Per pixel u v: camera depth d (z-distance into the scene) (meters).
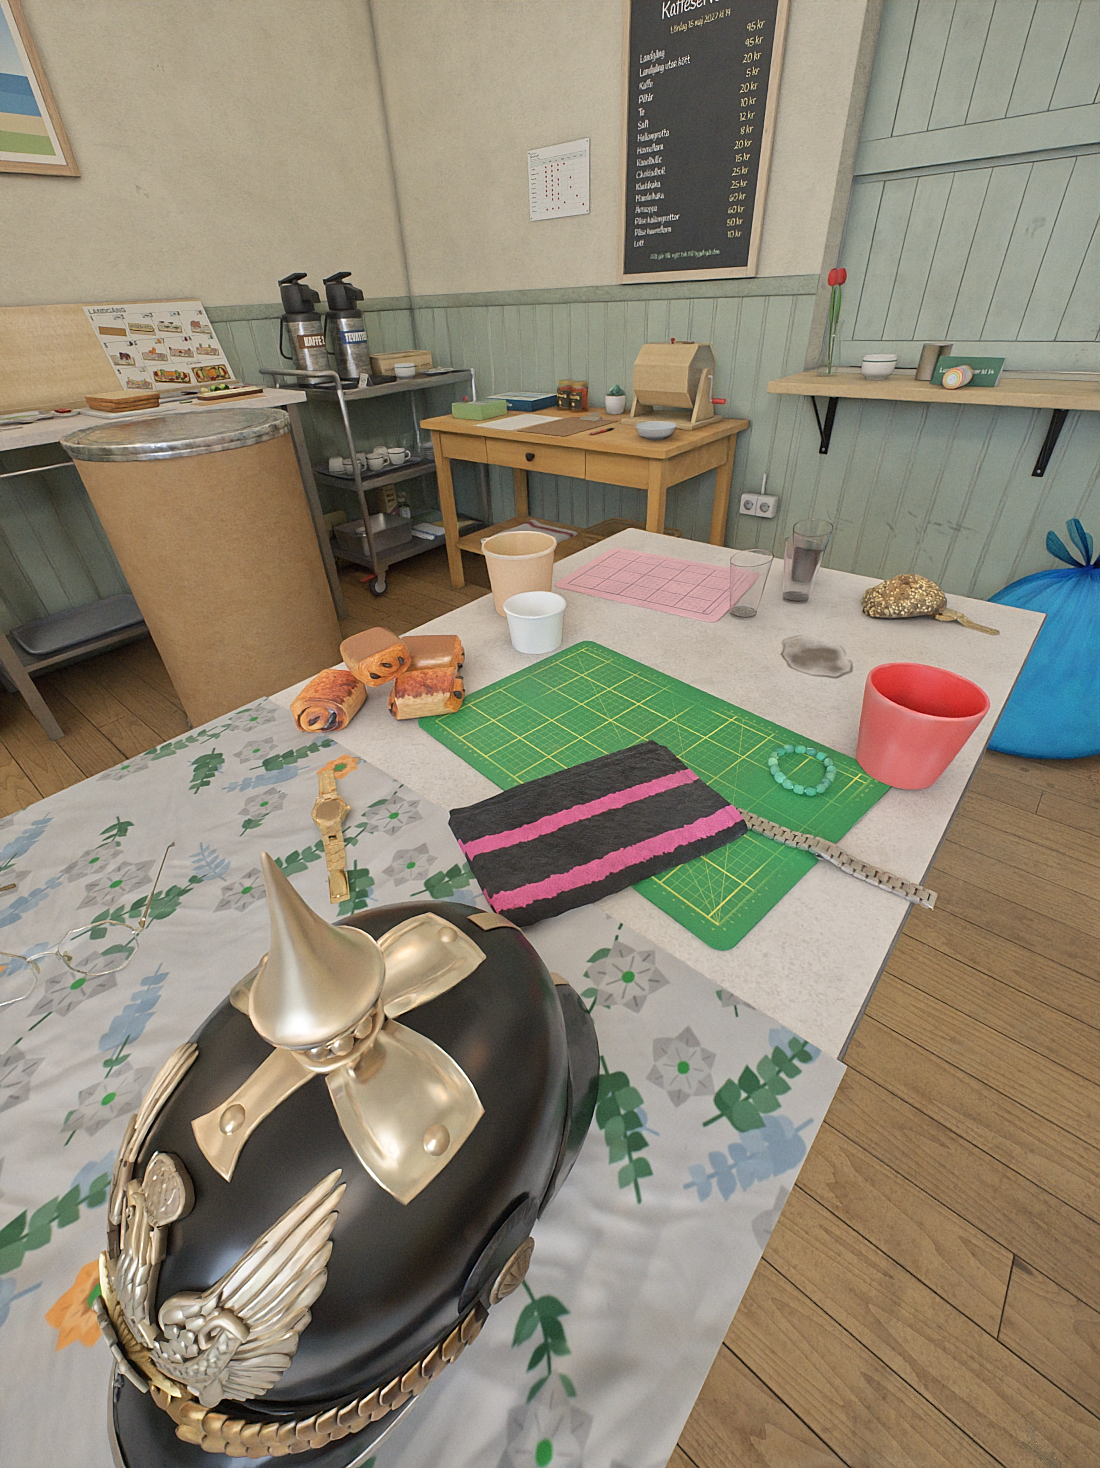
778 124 1.867
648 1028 0.437
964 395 1.653
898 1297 0.865
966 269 1.853
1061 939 1.310
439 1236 0.248
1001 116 1.659
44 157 1.994
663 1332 0.310
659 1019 0.442
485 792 0.652
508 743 0.716
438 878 0.558
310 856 0.587
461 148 2.562
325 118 2.556
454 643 0.842
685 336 2.320
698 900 0.523
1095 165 1.607
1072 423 1.744
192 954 0.504
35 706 2.018
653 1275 0.328
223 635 1.804
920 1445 0.755
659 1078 0.409
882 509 2.154
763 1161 0.368
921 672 0.642
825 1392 0.794
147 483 1.555
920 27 1.680
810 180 1.878
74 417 1.983
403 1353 0.261
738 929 0.498
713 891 0.530
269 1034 0.246
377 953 0.274
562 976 0.473
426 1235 0.245
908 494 2.082
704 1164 0.368
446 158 2.627
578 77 2.160
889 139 1.816
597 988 0.464
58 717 2.209
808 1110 0.390
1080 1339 0.823
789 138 1.865
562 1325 0.314
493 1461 0.278
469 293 2.855
